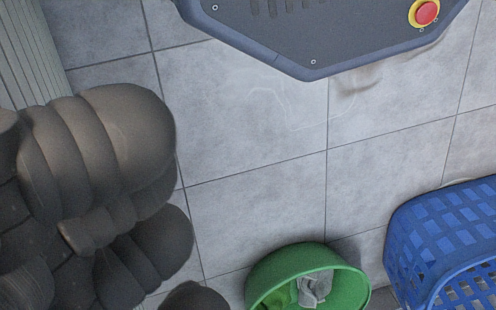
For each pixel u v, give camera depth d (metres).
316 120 1.113
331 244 1.407
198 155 1.075
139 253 0.083
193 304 0.091
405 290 1.374
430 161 1.315
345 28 0.690
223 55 0.947
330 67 0.724
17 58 0.498
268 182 1.186
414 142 1.252
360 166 1.247
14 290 0.059
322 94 1.074
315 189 1.250
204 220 1.200
